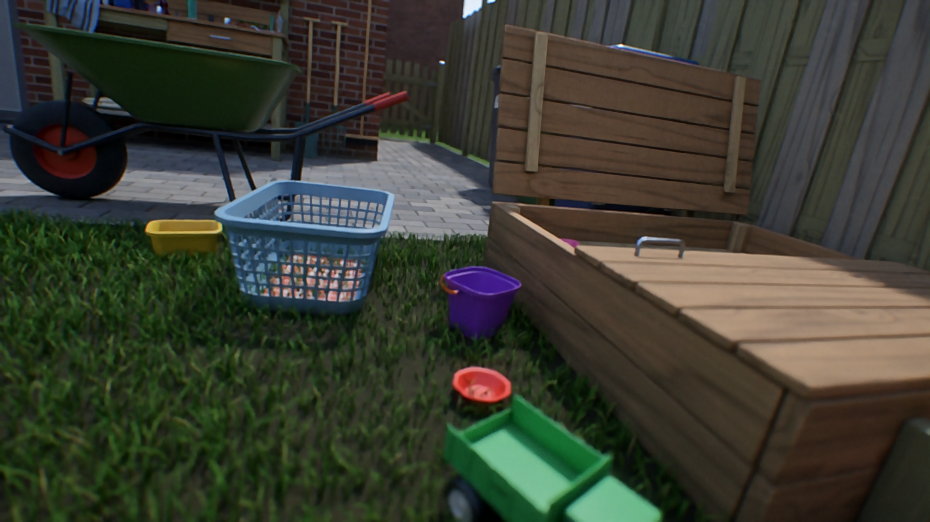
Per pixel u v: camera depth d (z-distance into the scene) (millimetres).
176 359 834
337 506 579
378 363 896
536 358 1021
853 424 548
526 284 1225
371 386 837
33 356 783
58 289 1008
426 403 781
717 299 762
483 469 533
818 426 527
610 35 2902
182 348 862
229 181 1691
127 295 995
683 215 1828
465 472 555
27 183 1866
